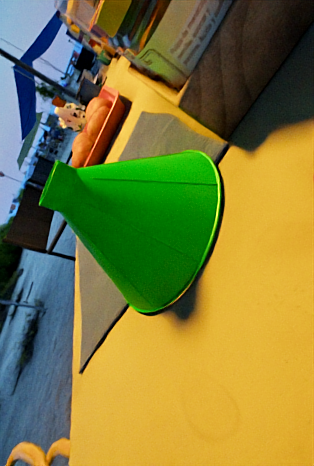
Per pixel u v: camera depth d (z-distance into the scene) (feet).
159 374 0.556
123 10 0.497
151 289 0.600
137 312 0.722
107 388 0.727
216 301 0.487
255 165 0.519
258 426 0.351
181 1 0.486
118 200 0.566
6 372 17.105
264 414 0.349
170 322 0.583
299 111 0.471
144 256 0.570
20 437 9.404
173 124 0.928
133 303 0.694
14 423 10.810
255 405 0.363
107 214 0.566
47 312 12.577
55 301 11.899
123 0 0.483
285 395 0.335
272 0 0.478
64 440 1.222
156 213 0.558
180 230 0.551
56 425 6.963
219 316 0.469
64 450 1.170
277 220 0.431
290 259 0.389
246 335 0.410
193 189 0.575
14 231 4.430
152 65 0.608
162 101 1.141
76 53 39.922
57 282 12.889
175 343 0.546
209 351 0.462
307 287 0.355
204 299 0.516
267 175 0.483
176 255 0.555
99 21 0.539
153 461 0.488
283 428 0.326
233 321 0.440
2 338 26.724
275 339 0.369
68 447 1.157
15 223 4.591
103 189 0.573
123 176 0.590
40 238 4.658
